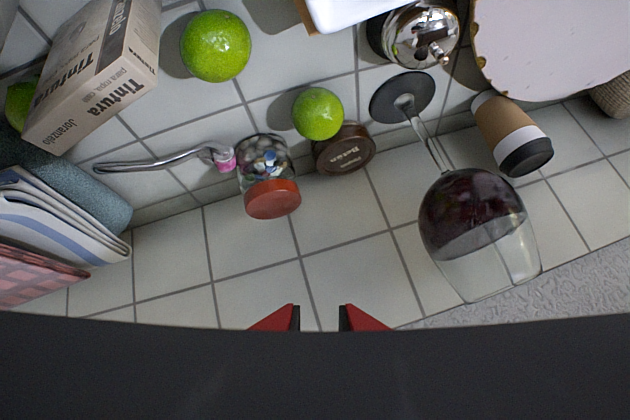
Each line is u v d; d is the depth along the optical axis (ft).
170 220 1.381
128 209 1.163
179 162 1.047
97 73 0.403
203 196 1.340
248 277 1.226
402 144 1.411
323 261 1.222
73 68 0.451
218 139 1.074
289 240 1.276
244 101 0.963
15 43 0.590
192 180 1.225
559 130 1.360
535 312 1.073
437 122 1.332
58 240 0.930
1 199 0.639
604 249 1.134
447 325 1.099
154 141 0.989
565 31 0.859
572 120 1.377
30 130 0.438
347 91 1.046
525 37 0.849
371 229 1.257
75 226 0.898
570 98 1.429
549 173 1.270
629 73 1.135
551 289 1.099
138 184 1.146
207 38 0.612
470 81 1.148
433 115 1.281
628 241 1.132
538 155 1.064
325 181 1.376
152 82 0.445
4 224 0.776
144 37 0.465
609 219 1.146
